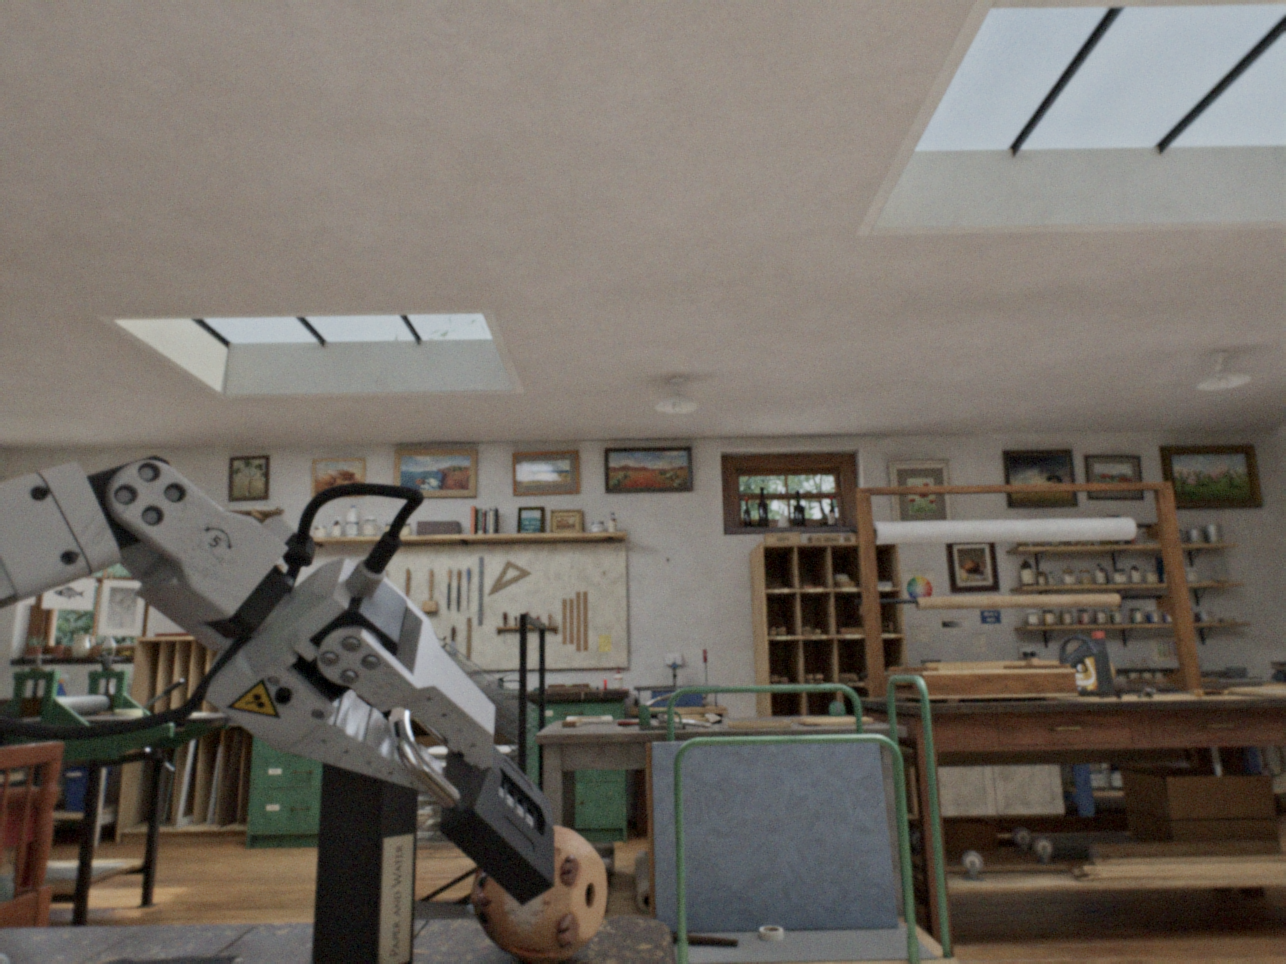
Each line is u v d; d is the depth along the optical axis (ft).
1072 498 21.650
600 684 20.769
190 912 12.987
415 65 8.356
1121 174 11.777
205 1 7.524
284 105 8.906
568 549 21.325
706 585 21.262
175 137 9.400
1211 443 22.015
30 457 21.924
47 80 8.480
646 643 20.970
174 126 9.214
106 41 7.978
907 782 18.949
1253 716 10.957
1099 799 20.229
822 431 21.609
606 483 21.646
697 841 9.852
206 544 0.939
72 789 18.625
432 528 20.894
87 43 8.000
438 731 1.117
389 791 2.568
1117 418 20.917
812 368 17.035
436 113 9.076
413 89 8.698
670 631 21.031
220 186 10.350
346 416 19.606
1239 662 20.876
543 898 2.572
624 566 21.237
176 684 14.430
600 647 20.830
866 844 9.838
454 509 21.652
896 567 19.466
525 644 11.180
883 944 9.034
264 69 8.375
